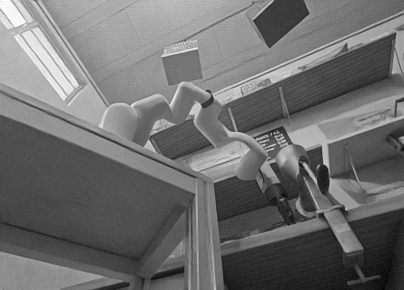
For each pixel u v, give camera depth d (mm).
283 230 604
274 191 799
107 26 2214
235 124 1799
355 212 561
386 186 1087
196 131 1832
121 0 2093
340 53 1632
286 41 2329
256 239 617
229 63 2441
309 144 1478
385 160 1180
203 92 860
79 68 2331
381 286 756
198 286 265
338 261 655
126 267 530
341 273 697
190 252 318
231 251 622
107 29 2229
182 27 2232
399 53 1762
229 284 719
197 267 282
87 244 515
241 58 2415
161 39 2290
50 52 2095
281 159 885
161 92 2609
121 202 438
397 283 667
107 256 524
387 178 1114
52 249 476
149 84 2555
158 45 2321
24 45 1835
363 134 1083
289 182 1168
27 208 441
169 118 876
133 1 2100
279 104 1714
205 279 275
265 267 664
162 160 385
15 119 289
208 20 2203
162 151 1938
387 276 716
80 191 418
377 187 1103
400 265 617
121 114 613
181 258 670
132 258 553
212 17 2189
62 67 2189
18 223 466
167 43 2312
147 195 428
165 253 474
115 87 2565
